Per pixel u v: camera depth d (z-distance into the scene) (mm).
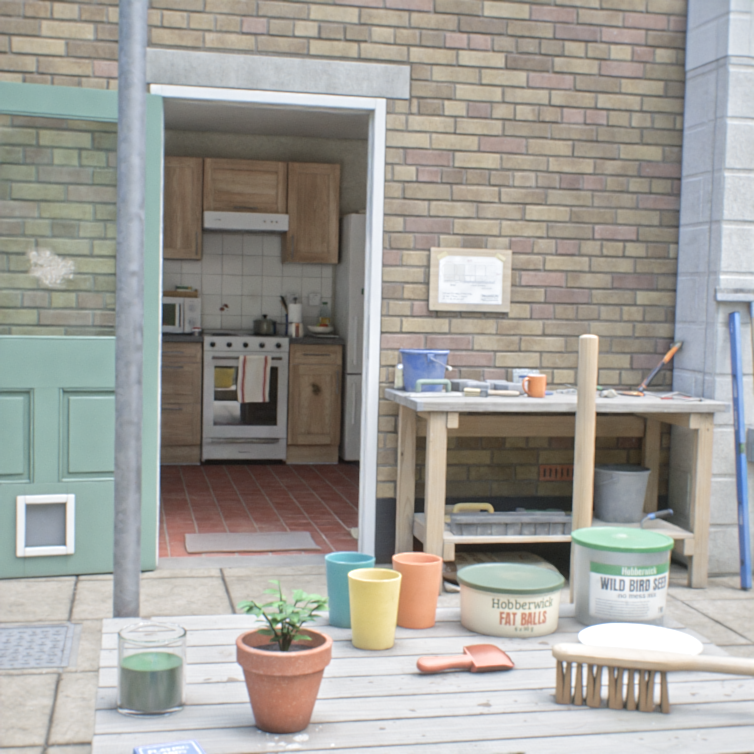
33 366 4833
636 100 5433
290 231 8489
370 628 1617
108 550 4994
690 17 5428
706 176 5271
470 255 5306
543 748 1283
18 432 4837
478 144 5295
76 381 4897
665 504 5616
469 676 1522
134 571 1769
